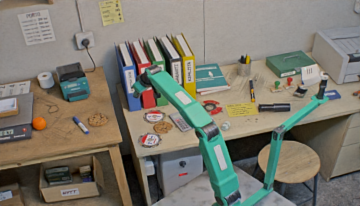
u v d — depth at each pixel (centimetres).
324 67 240.7
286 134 303.5
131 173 278.5
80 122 187.7
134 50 219.7
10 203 217.0
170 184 238.0
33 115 195.2
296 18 240.1
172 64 203.0
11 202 217.6
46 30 204.9
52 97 206.1
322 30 241.3
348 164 253.7
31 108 192.6
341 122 232.1
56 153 176.5
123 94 229.8
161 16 217.2
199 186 199.8
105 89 209.8
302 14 239.2
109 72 233.4
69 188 221.7
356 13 248.7
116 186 238.2
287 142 231.5
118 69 233.6
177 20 221.4
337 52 222.1
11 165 178.9
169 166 226.5
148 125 208.5
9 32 200.1
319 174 270.9
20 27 200.0
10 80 219.5
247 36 240.5
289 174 212.6
